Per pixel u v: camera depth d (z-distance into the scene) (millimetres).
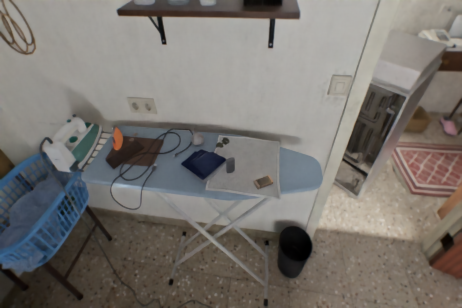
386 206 1870
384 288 1467
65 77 1145
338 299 1431
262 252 1568
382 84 1402
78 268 1602
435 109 2587
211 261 1610
